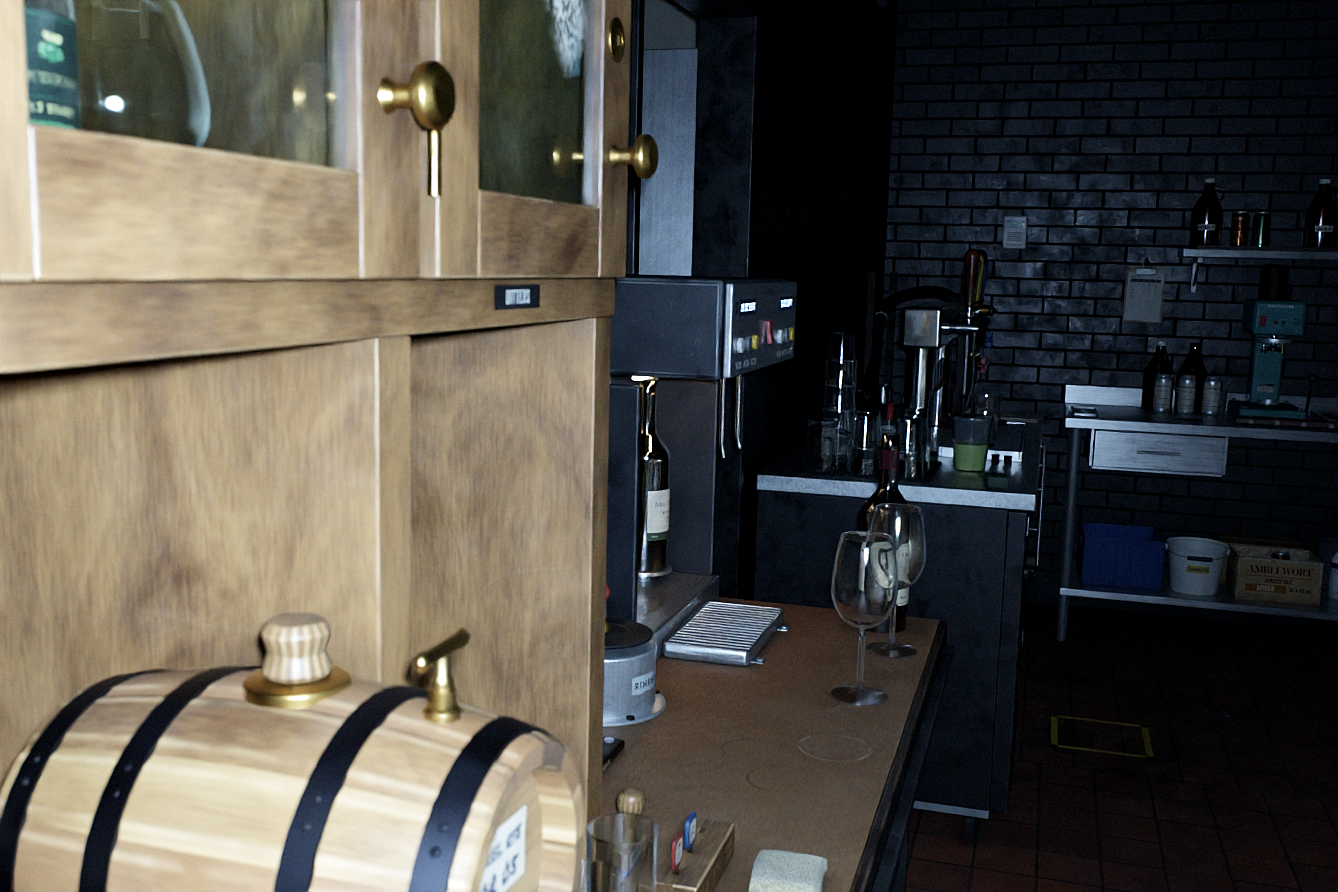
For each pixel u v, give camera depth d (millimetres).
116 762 567
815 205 3935
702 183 3083
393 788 539
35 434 758
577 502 1032
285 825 532
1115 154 5295
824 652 1817
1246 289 5217
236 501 723
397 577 723
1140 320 5336
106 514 750
